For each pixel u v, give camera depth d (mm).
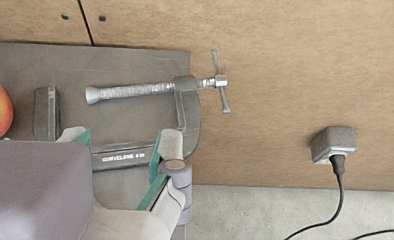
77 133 196
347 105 638
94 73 405
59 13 429
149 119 387
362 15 420
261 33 455
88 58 413
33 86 395
